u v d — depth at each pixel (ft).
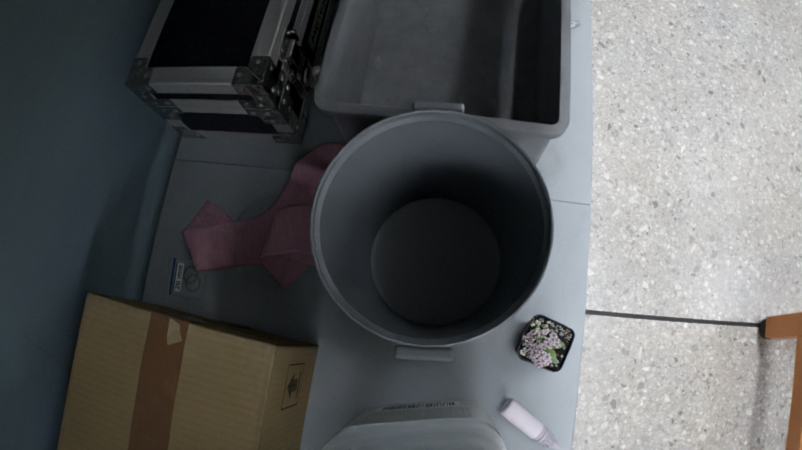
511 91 2.151
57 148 1.456
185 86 1.589
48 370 1.471
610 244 2.453
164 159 2.214
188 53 1.608
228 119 1.872
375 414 1.521
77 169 1.583
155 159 2.133
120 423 1.300
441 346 1.247
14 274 1.302
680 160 2.574
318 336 1.892
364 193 1.663
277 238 1.935
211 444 1.294
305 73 1.908
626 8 2.846
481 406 1.745
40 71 1.310
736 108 2.668
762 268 2.412
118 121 1.800
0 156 1.203
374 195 1.744
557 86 1.668
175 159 2.096
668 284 2.397
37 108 1.327
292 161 2.083
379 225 1.963
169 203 2.037
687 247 2.446
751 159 2.581
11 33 1.168
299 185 2.038
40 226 1.412
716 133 2.621
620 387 2.267
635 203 2.509
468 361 1.868
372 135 1.431
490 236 1.981
